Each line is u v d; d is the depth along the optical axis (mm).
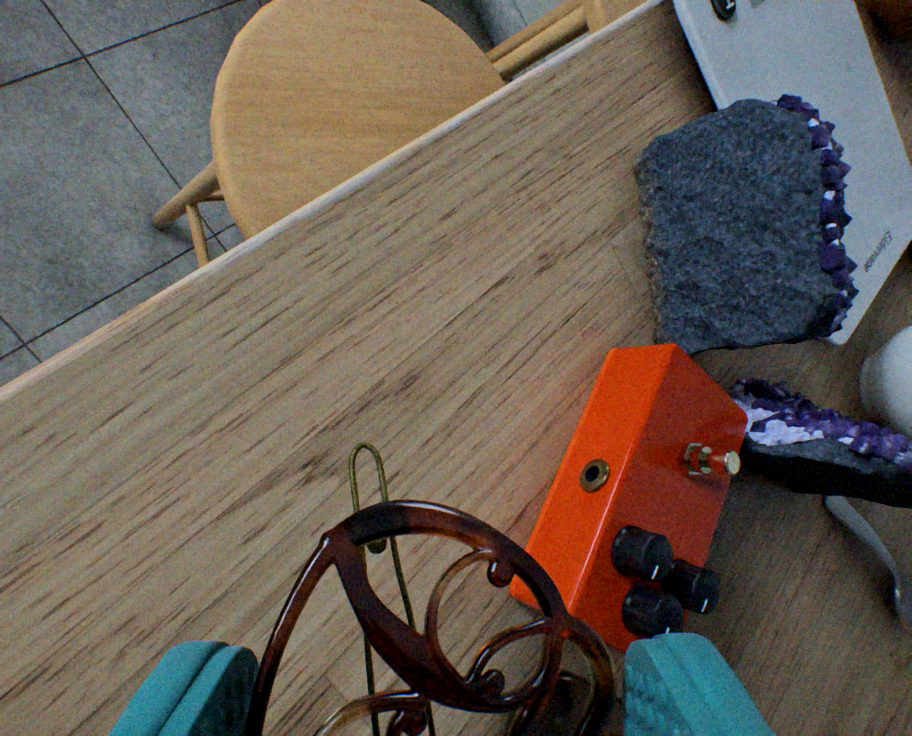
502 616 220
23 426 147
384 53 517
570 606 196
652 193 269
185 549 165
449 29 556
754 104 224
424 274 212
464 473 215
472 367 220
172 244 1003
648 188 270
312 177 475
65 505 151
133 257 970
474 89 567
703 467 224
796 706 319
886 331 404
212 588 168
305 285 188
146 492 160
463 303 220
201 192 766
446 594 208
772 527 318
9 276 881
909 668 390
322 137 481
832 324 220
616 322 263
